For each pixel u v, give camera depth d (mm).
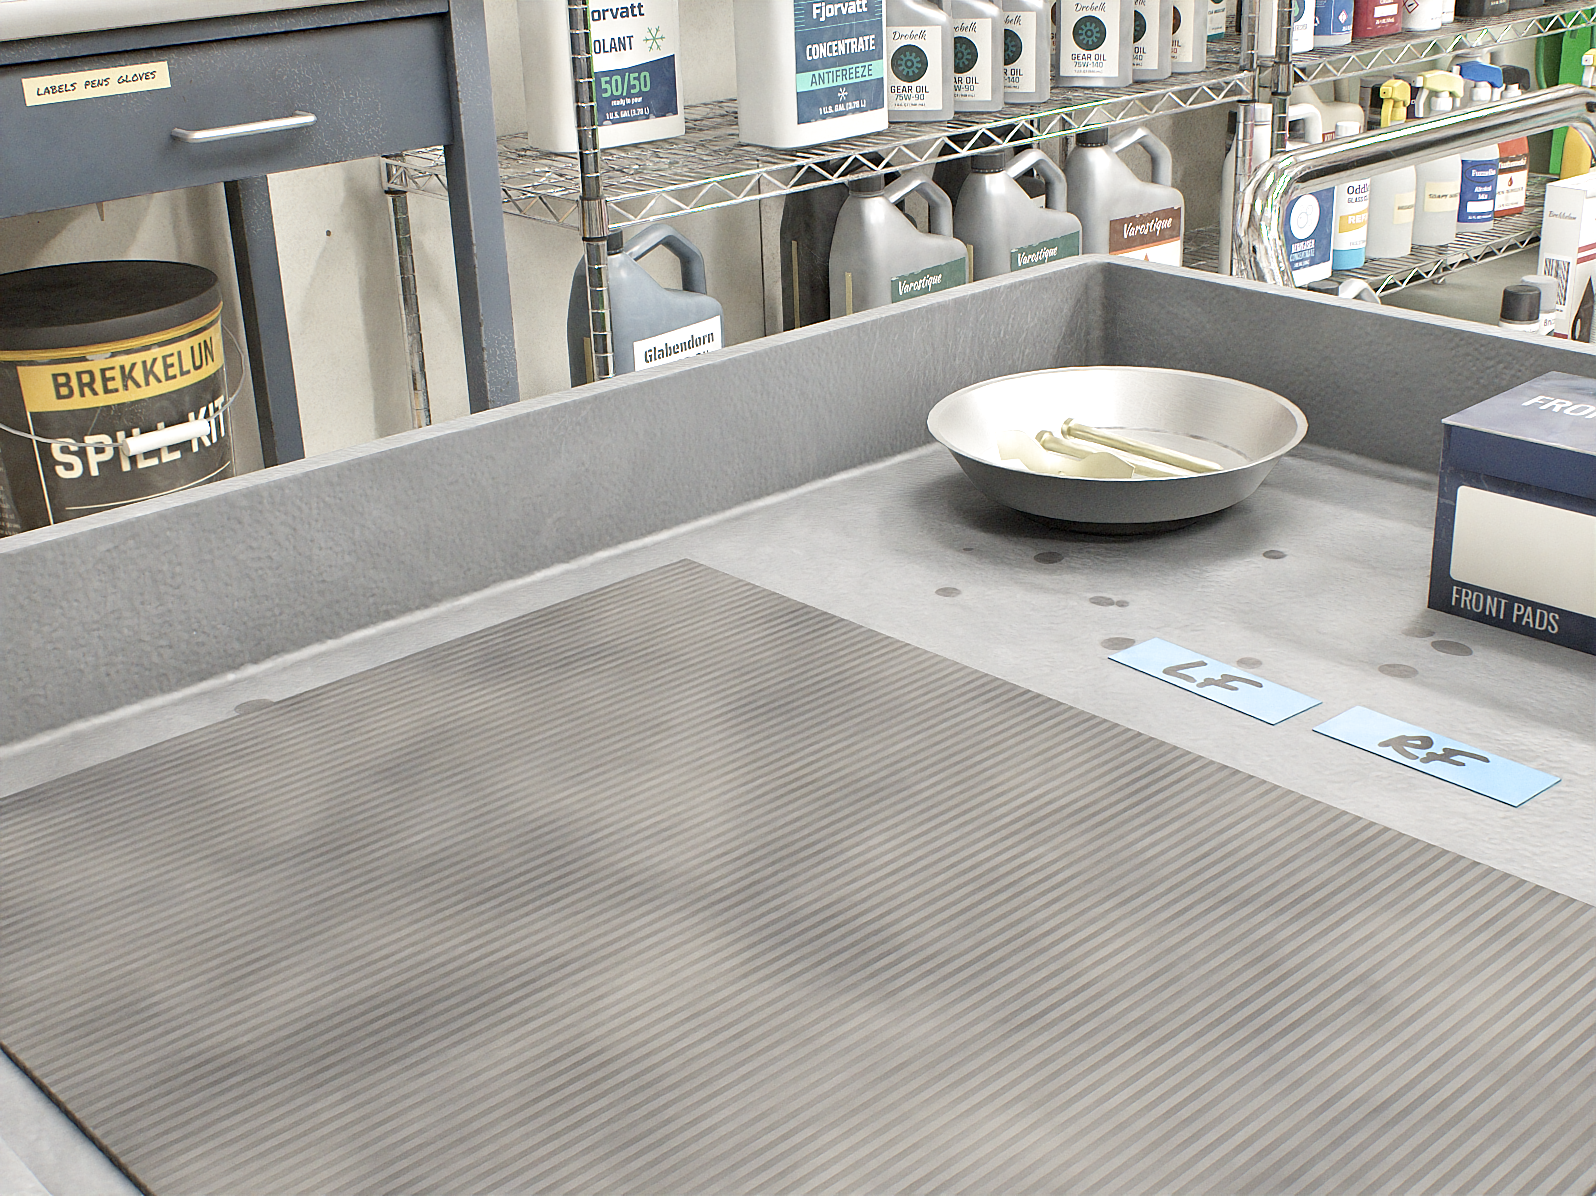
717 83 2903
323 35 1872
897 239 2632
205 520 668
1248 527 789
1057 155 3427
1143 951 508
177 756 629
